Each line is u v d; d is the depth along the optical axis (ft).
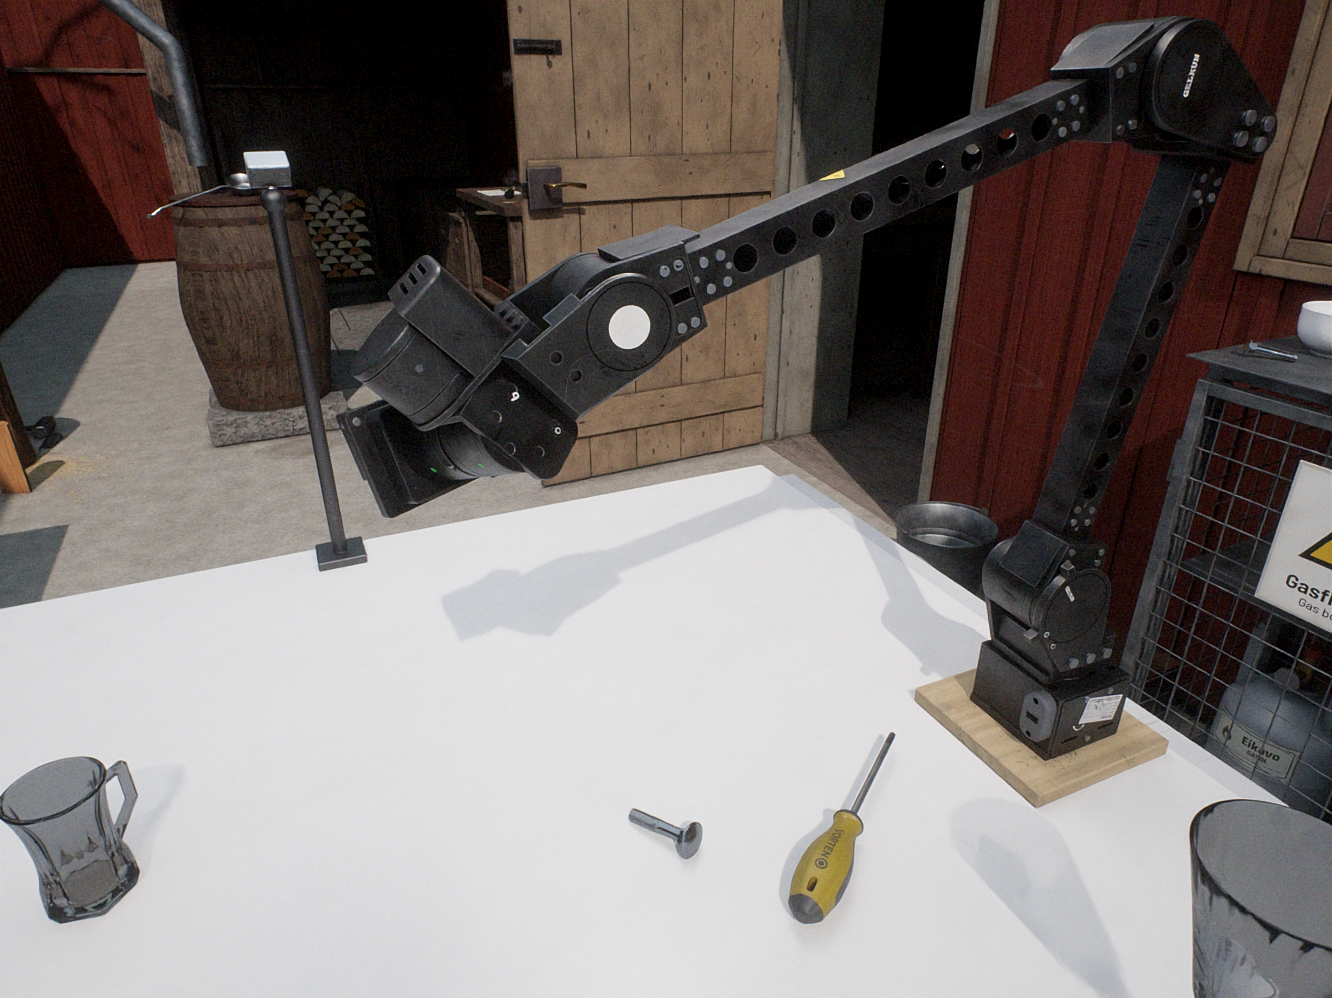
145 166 23.519
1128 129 1.769
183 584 3.491
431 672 2.945
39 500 9.832
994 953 1.967
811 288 10.829
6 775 2.502
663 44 8.733
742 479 4.435
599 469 10.310
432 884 2.147
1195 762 2.544
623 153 8.972
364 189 21.020
